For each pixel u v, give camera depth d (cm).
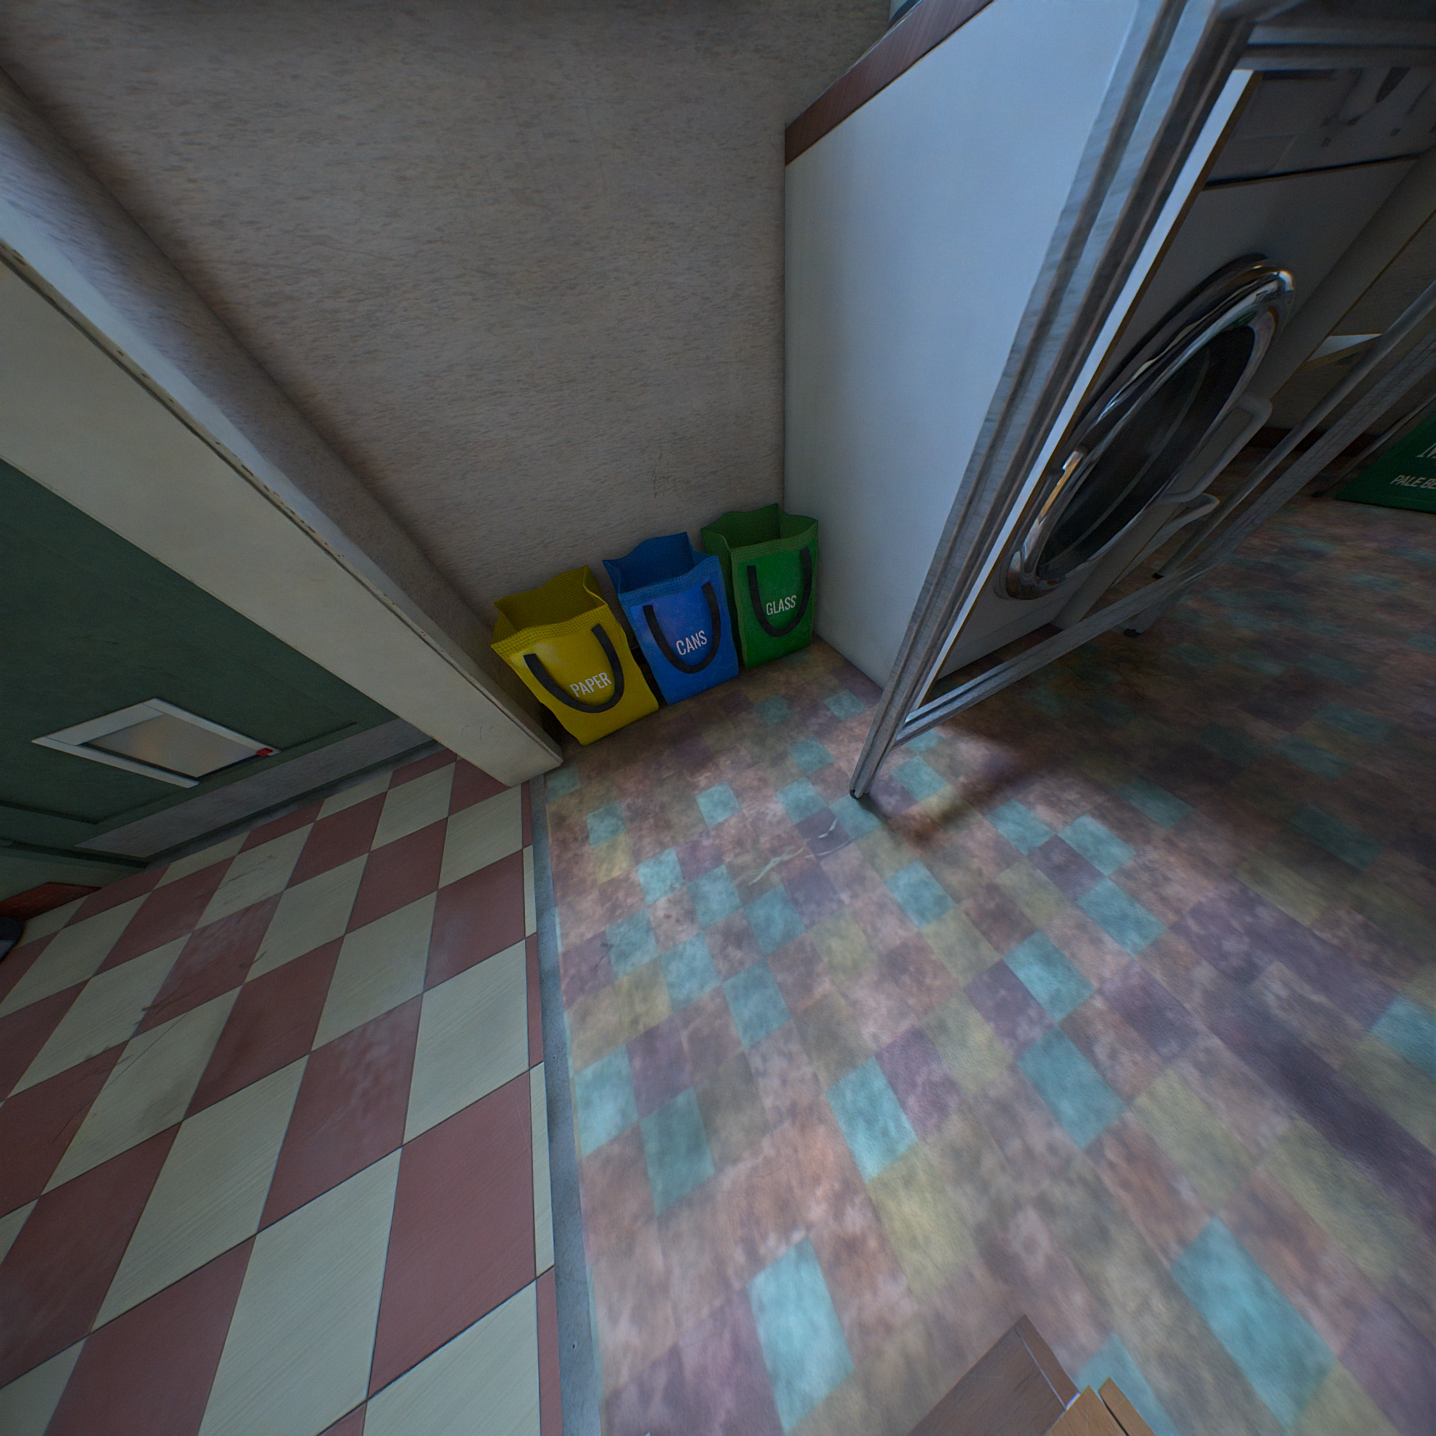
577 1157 43.6
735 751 82.8
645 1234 38.9
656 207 50.9
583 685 74.9
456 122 40.2
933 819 65.4
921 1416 30.3
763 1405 31.6
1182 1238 34.0
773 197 55.2
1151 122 13.2
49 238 27.6
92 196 32.7
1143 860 55.9
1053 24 27.6
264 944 67.8
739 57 45.3
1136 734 70.7
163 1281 41.4
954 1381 31.1
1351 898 48.9
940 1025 46.8
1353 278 44.8
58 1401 36.8
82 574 51.6
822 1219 37.9
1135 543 74.1
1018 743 73.3
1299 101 26.3
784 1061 46.8
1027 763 70.0
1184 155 14.0
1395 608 82.4
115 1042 59.8
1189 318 37.4
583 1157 43.5
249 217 38.7
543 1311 36.5
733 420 75.1
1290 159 31.7
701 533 87.2
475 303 49.7
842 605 89.6
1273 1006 43.3
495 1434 32.4
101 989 66.4
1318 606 86.4
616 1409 32.4
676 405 68.8
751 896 61.2
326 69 35.3
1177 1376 29.8
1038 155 31.1
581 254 50.9
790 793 73.4
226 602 41.2
